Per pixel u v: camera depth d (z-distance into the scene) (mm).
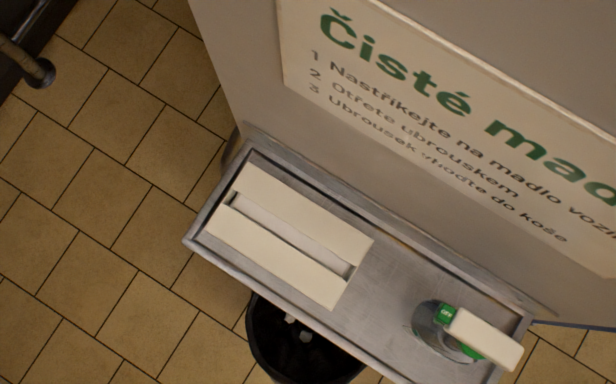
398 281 810
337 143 602
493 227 549
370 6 306
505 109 319
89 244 1746
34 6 1645
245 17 435
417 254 816
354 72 395
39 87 1824
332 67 410
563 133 306
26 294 1724
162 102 1818
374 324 801
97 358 1691
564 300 640
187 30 1857
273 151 813
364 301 806
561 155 330
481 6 259
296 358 1434
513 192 424
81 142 1799
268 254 769
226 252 820
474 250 674
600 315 609
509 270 662
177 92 1822
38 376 1684
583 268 503
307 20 365
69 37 1857
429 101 367
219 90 1822
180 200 1765
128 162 1787
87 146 1797
